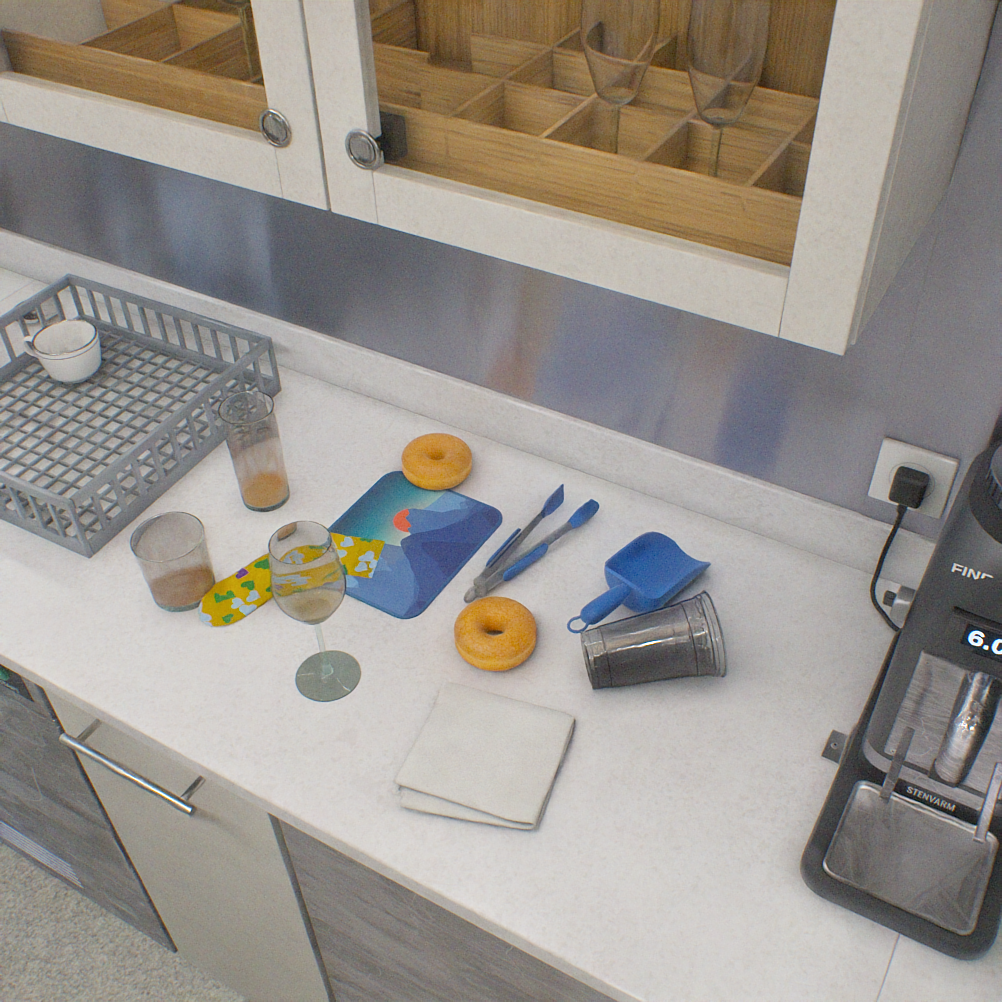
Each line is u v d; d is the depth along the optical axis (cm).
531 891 102.6
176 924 168.8
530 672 121.8
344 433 153.1
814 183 72.1
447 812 108.0
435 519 139.8
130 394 159.1
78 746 124.3
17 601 130.3
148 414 156.9
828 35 96.6
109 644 125.3
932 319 108.5
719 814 108.4
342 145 90.5
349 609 129.0
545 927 100.0
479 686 120.4
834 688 119.7
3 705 143.4
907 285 107.9
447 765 111.7
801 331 79.6
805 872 100.8
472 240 89.8
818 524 131.4
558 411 142.9
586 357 134.8
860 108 67.5
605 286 86.0
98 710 119.3
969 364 109.5
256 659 123.5
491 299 136.8
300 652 124.2
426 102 100.4
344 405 157.9
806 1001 94.6
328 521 140.0
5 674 133.5
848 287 75.5
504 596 130.2
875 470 122.2
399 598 129.9
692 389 129.6
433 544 136.5
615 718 117.1
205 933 163.2
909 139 72.1
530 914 100.9
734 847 105.7
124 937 194.6
